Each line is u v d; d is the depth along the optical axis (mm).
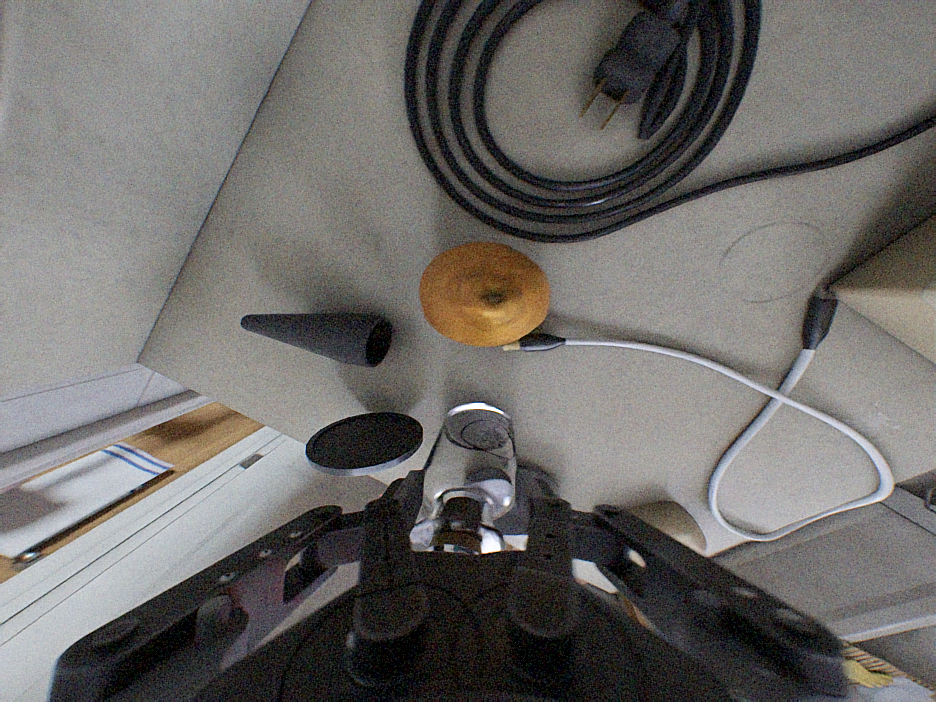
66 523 746
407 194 163
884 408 194
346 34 137
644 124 137
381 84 144
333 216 171
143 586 696
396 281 184
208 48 119
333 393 225
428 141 152
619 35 130
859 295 149
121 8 96
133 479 897
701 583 64
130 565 715
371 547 70
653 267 169
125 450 940
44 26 88
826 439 207
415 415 228
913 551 1113
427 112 147
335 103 148
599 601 60
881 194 146
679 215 157
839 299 164
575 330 188
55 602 639
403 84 143
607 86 132
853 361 182
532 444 230
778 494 232
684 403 204
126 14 98
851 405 195
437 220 167
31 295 140
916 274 130
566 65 135
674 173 149
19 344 153
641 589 82
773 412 195
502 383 209
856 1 120
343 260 181
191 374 228
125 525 799
